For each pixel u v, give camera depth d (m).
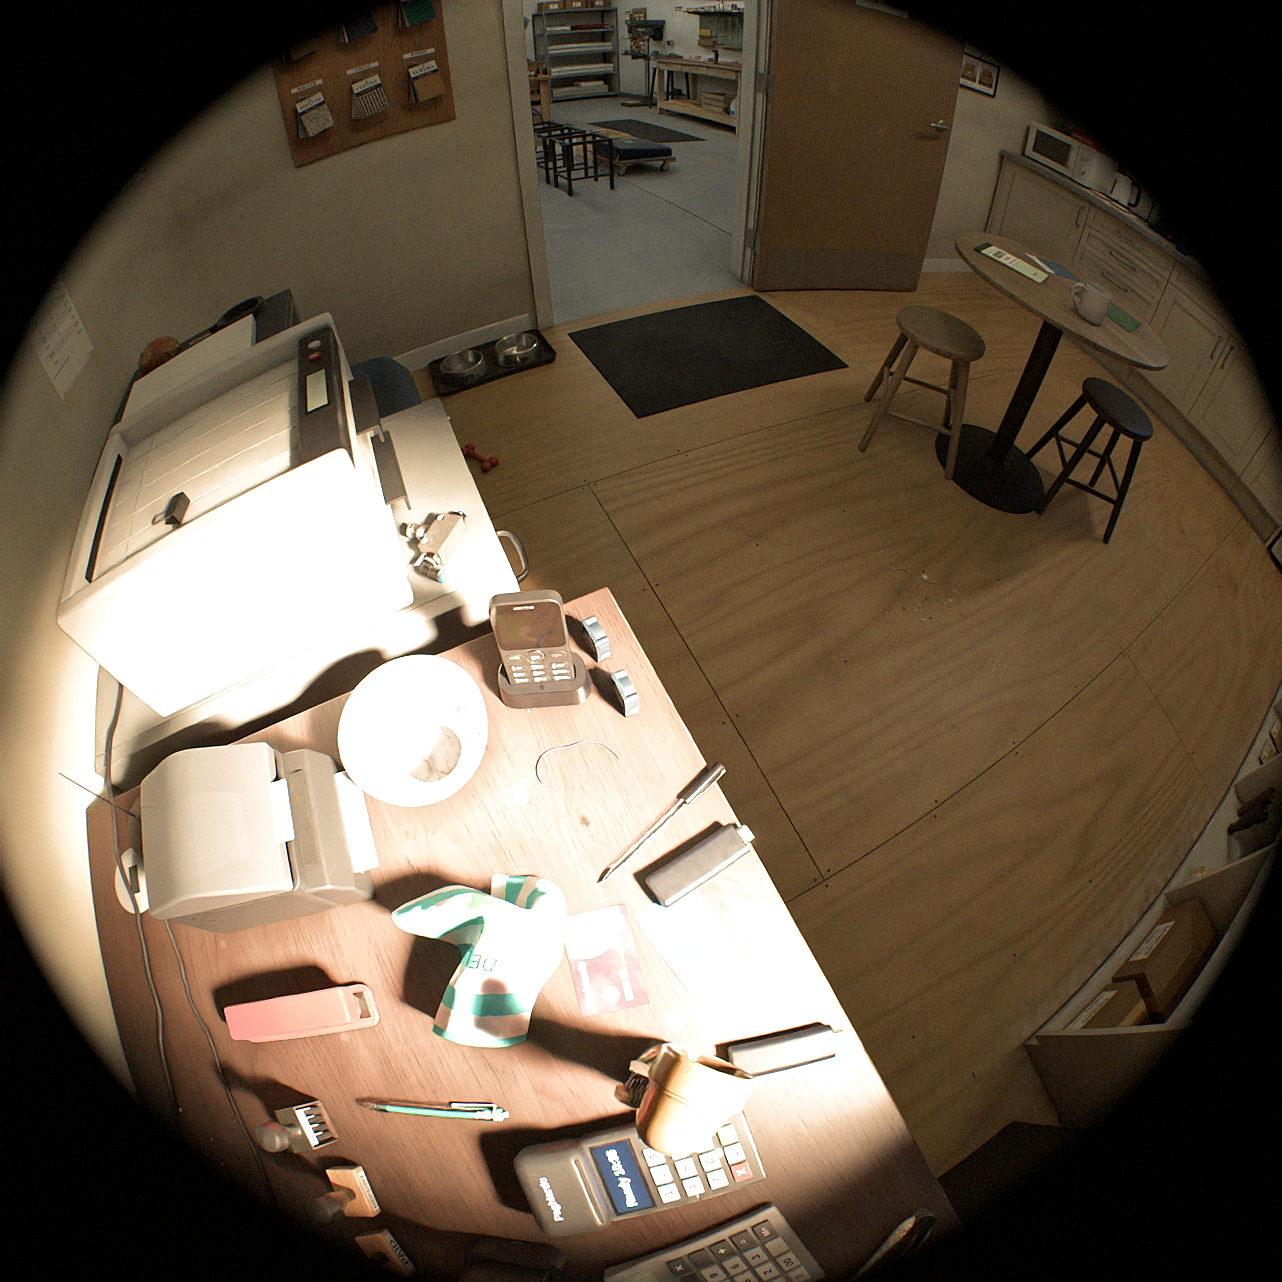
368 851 0.433
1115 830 1.106
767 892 0.452
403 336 1.964
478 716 0.501
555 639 0.488
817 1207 0.296
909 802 1.201
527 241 1.855
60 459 0.576
